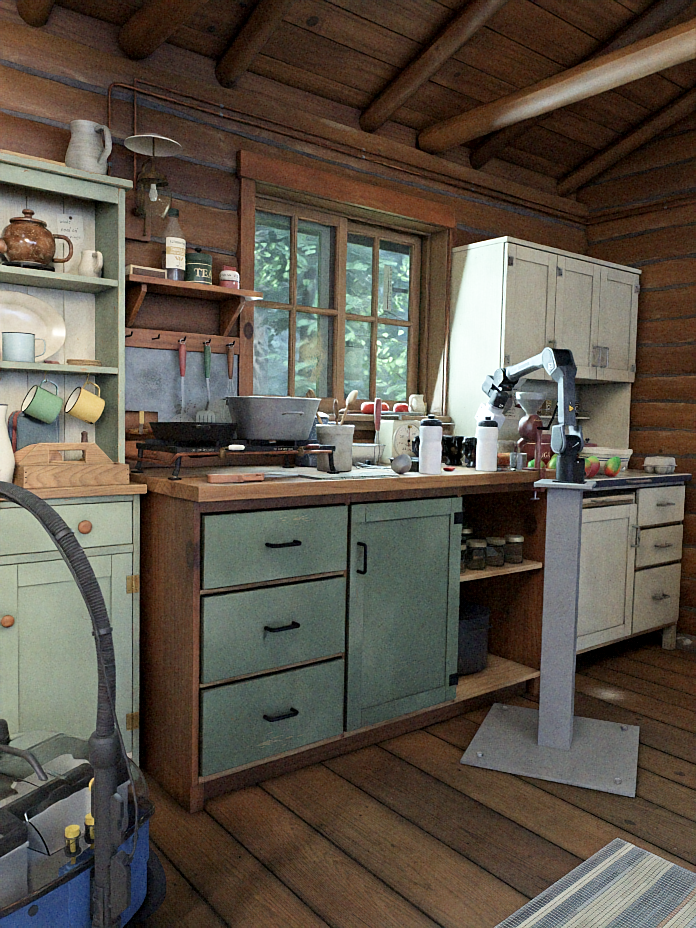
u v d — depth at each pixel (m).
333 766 2.273
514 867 1.782
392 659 2.374
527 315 3.126
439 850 1.846
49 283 2.124
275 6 2.335
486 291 3.099
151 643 2.155
